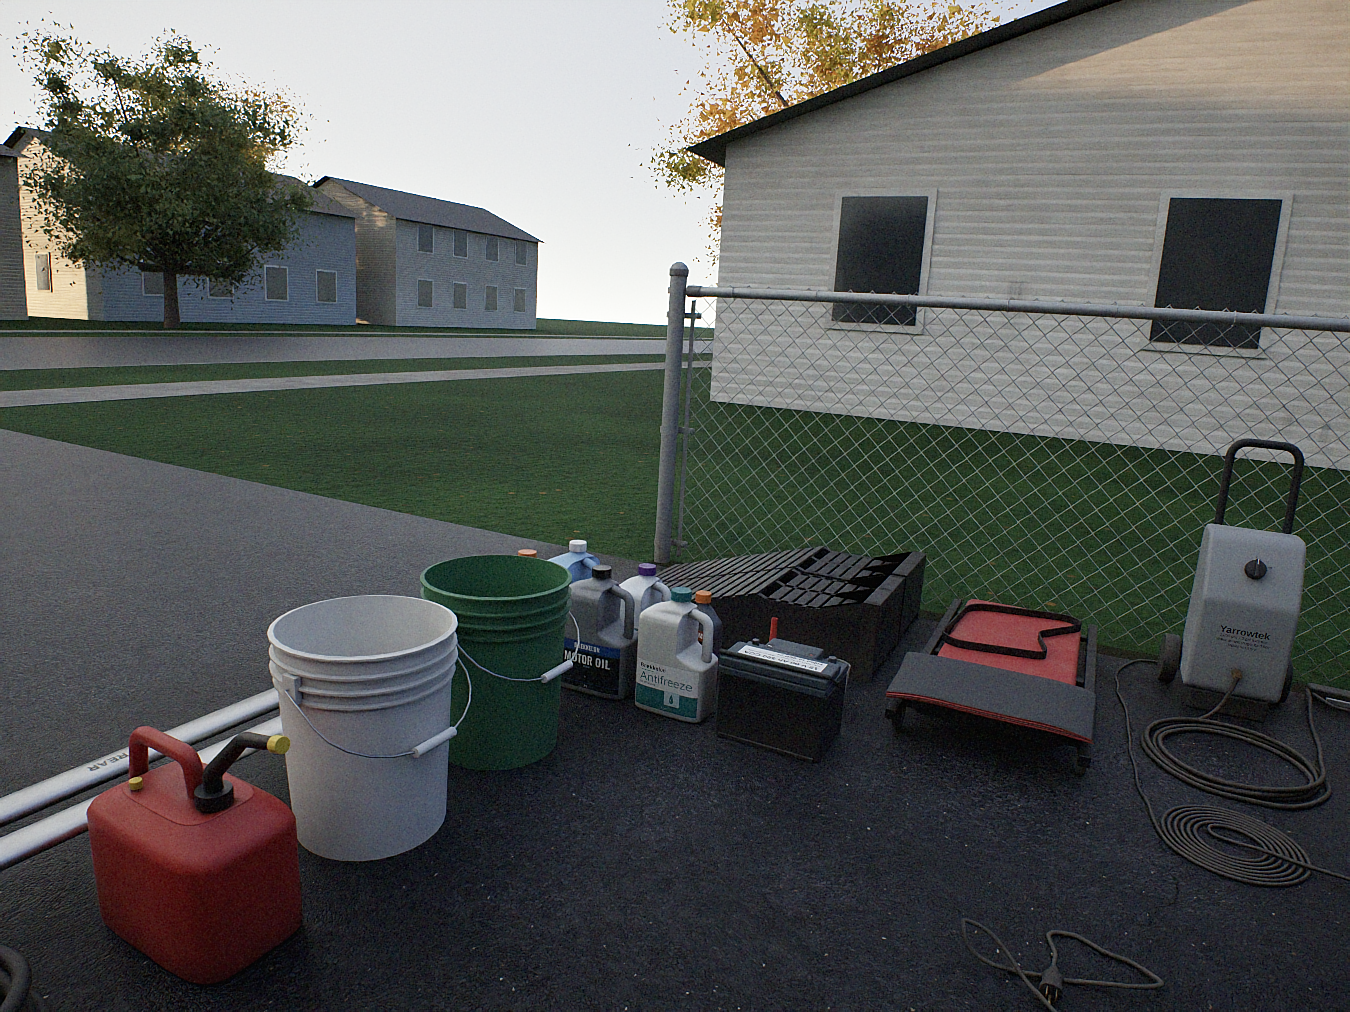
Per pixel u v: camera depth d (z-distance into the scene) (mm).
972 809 1611
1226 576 2048
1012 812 1605
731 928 1255
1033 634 2285
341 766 1308
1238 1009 1120
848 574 2550
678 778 1672
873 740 1872
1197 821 1587
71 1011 1009
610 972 1153
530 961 1164
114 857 1100
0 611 2286
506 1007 1080
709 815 1550
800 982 1153
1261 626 2004
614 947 1202
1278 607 1983
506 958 1167
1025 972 1176
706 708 1921
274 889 1131
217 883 1050
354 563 2937
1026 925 1287
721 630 2089
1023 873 1417
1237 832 1559
